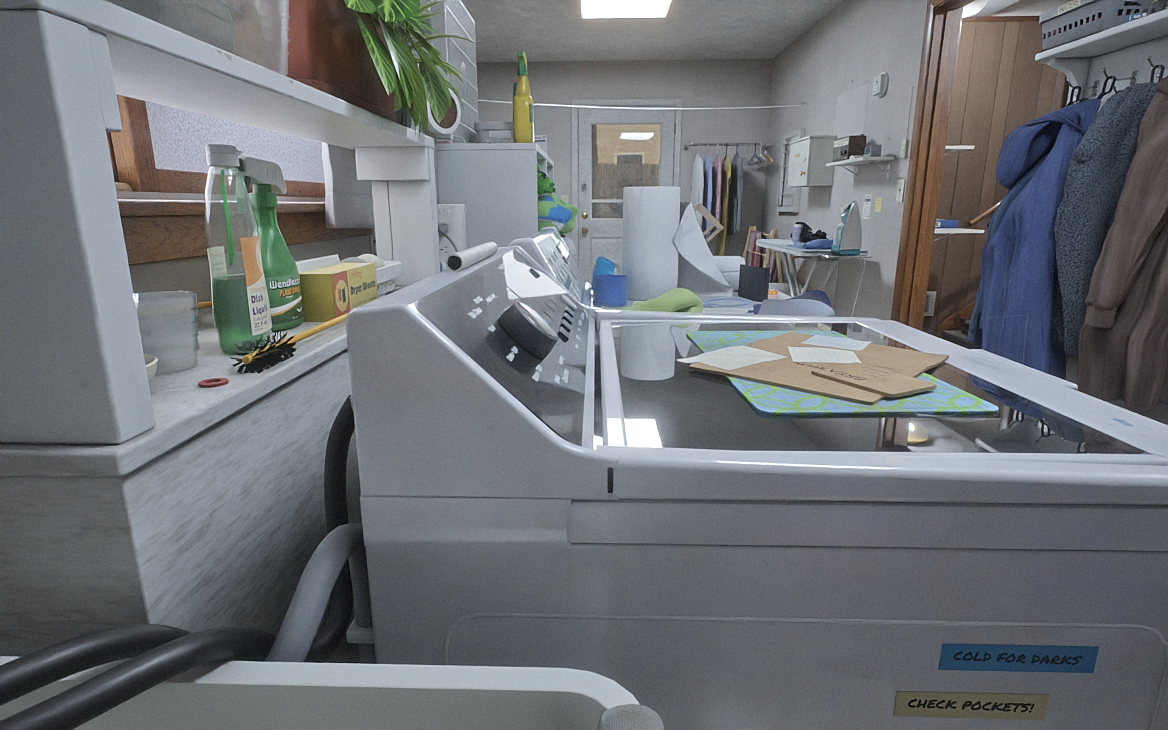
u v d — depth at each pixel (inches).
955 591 18.69
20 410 16.91
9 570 17.96
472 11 165.04
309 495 28.45
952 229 129.99
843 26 157.11
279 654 17.03
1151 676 19.14
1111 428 21.64
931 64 116.50
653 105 224.36
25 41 14.70
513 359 21.34
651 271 60.27
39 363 16.58
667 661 19.60
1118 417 22.76
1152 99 61.69
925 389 25.37
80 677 15.82
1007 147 77.86
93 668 16.13
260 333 27.91
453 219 63.38
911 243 124.21
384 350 17.53
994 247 76.99
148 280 33.48
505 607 19.34
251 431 23.62
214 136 42.28
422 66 43.11
